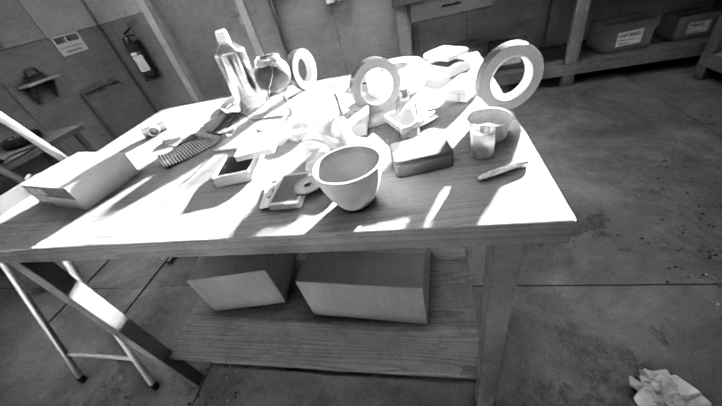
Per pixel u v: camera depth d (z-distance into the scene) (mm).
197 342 1082
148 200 622
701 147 1600
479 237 389
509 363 1014
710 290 1053
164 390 1200
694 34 2231
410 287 839
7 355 1517
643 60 2271
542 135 2000
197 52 3382
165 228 527
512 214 380
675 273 1124
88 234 568
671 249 1200
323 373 1120
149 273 1773
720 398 835
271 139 640
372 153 448
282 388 1109
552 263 1265
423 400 985
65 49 2903
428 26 2816
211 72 3513
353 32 2936
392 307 926
